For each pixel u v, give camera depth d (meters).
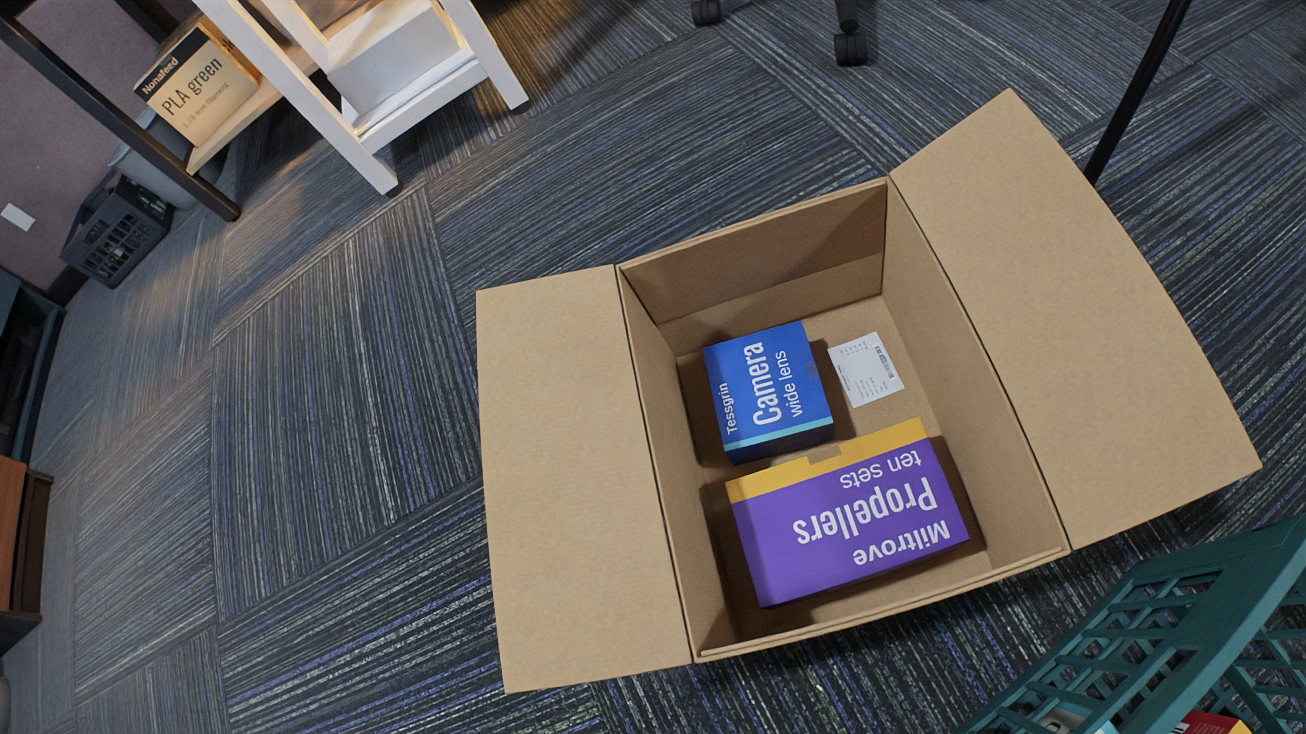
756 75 0.855
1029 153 0.371
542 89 1.011
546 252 0.814
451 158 1.001
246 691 0.653
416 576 0.655
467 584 0.631
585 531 0.392
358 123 0.899
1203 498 0.434
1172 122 0.605
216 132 1.091
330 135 0.847
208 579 0.762
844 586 0.490
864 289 0.619
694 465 0.568
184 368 1.033
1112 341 0.311
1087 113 0.651
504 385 0.450
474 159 0.975
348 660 0.631
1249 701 0.331
